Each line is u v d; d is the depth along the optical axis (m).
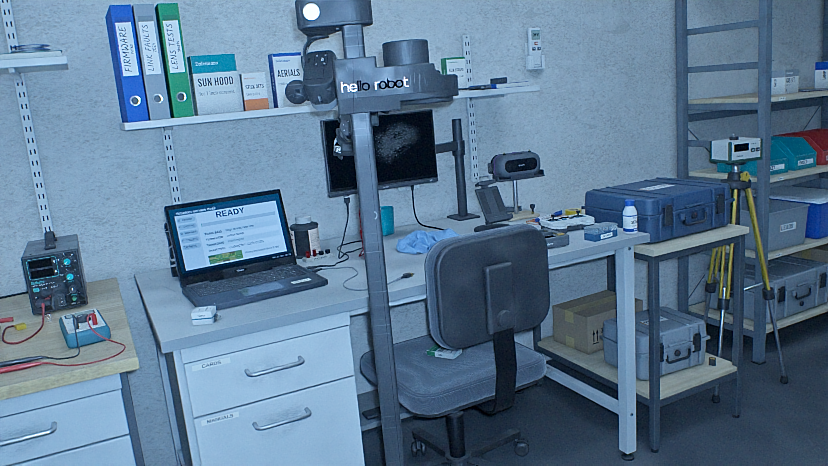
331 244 2.260
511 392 1.788
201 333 1.476
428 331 2.594
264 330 1.538
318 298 1.662
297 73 2.043
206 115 1.859
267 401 1.597
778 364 2.801
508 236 1.724
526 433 2.437
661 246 2.108
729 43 3.093
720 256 2.947
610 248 1.968
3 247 1.914
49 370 1.327
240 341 1.546
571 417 2.523
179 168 2.100
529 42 2.580
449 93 1.266
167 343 1.444
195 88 1.949
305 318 1.577
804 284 2.938
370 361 2.028
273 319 1.542
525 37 2.593
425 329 2.587
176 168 2.096
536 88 2.333
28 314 1.733
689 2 2.945
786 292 2.878
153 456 2.194
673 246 2.112
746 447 2.214
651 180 2.445
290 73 2.032
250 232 1.912
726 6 3.050
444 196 2.538
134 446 1.425
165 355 1.990
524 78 2.619
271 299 1.687
